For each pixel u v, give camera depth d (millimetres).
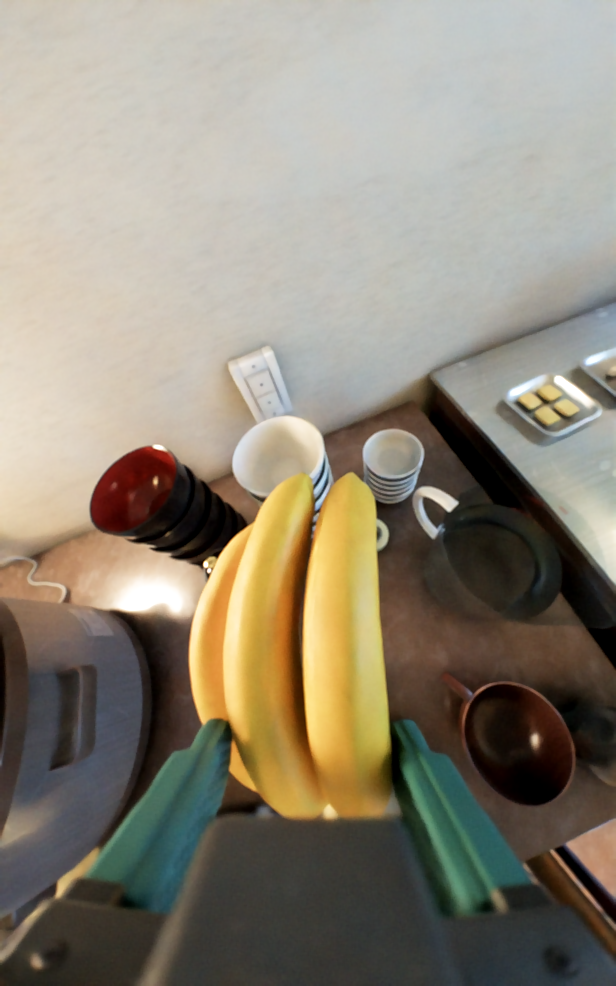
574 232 379
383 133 242
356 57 197
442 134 253
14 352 293
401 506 481
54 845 247
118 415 401
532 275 422
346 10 174
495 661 351
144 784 364
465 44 202
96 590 529
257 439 357
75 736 281
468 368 520
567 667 331
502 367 504
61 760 261
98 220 233
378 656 102
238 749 107
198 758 89
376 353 460
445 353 509
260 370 394
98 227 237
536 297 462
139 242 255
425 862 73
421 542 444
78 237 238
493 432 444
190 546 331
